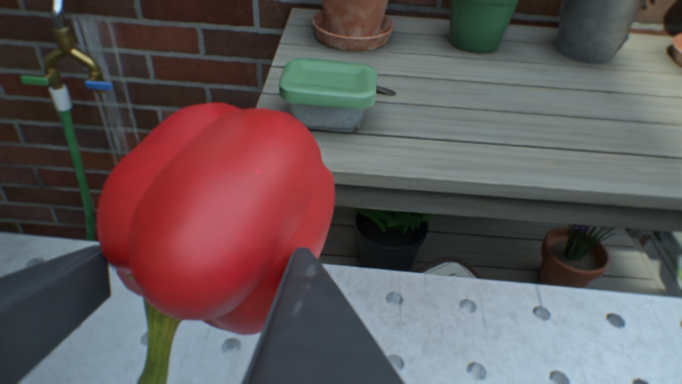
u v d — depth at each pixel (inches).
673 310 14.12
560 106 26.74
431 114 25.30
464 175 21.58
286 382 3.33
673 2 34.52
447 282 14.44
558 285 37.65
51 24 37.77
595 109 26.70
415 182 21.50
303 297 4.82
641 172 22.51
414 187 21.68
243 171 6.04
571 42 30.94
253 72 39.47
